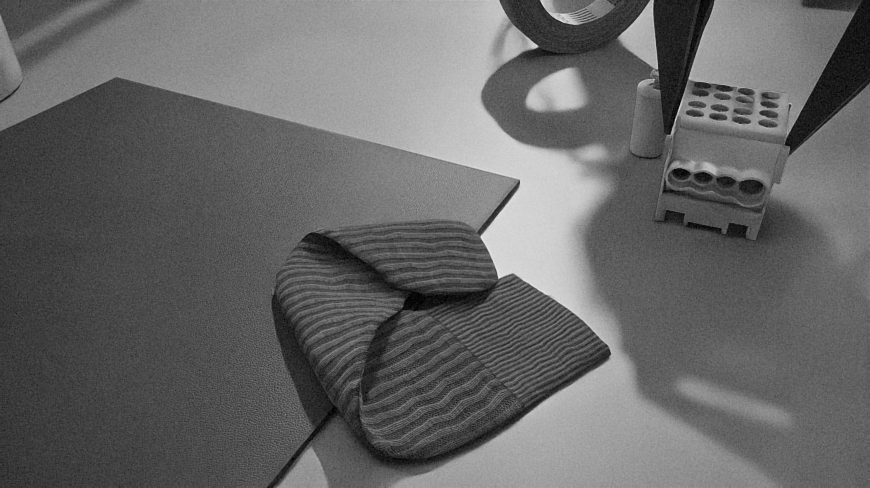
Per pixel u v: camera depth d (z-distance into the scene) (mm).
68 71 516
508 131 427
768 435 244
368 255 300
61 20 606
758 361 272
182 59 530
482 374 264
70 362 274
